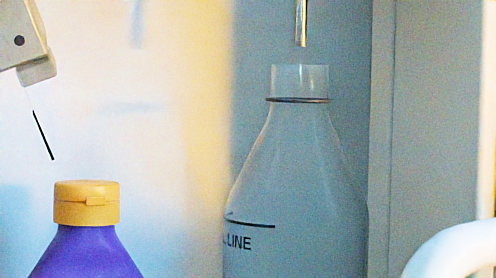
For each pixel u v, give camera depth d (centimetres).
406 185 75.4
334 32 85.3
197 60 81.8
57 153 71.7
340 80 85.7
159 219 81.6
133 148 80.6
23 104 77.8
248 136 83.5
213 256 83.1
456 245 44.4
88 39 79.1
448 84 70.6
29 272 78.6
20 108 77.7
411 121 74.8
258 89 83.5
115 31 79.7
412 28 74.6
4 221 77.8
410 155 74.9
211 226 82.9
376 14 79.1
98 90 79.5
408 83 75.1
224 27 82.4
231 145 83.1
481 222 45.5
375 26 79.3
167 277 82.0
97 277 71.1
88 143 79.5
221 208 83.1
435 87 72.1
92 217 70.6
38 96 69.7
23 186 78.1
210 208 82.8
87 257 70.8
